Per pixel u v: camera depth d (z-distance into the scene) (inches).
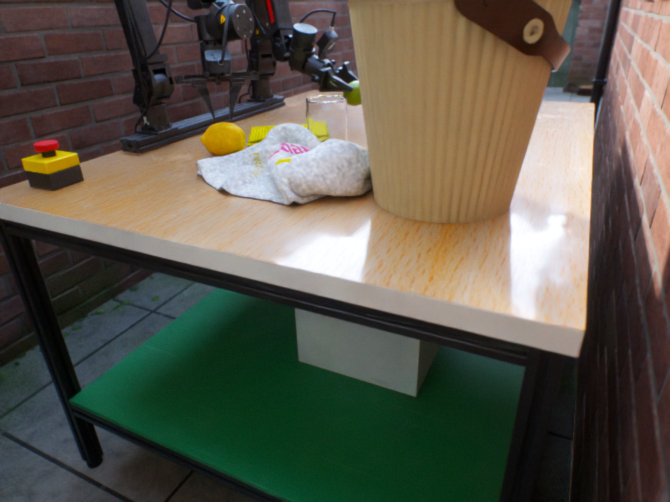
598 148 104.44
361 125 51.22
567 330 18.59
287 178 30.57
